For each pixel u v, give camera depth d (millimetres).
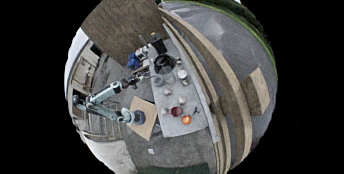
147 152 1078
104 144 677
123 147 1119
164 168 768
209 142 893
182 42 667
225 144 255
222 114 351
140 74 427
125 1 624
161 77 727
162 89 726
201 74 496
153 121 660
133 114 573
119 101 1850
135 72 1860
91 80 3671
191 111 571
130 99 1740
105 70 3144
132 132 1369
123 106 1733
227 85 199
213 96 414
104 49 1441
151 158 988
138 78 424
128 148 1192
